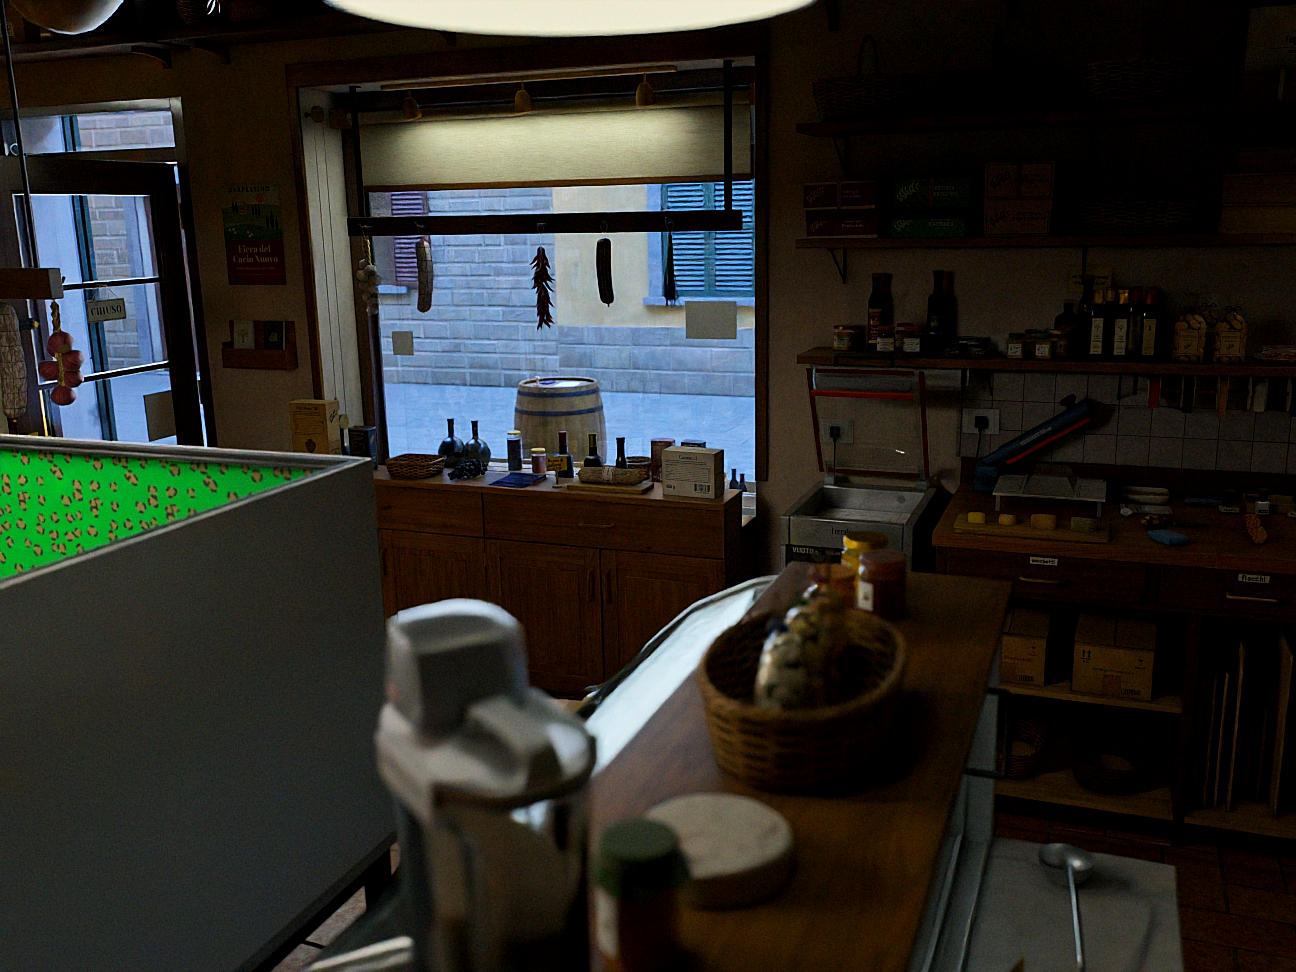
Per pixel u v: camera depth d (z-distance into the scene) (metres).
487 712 0.675
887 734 1.150
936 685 1.329
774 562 4.376
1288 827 3.306
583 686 4.364
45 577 1.255
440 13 0.928
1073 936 1.539
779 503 4.318
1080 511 3.635
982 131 3.788
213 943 1.540
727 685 1.261
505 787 0.632
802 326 4.142
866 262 4.013
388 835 1.933
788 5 0.876
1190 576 3.209
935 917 1.553
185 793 1.474
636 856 0.809
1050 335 3.642
